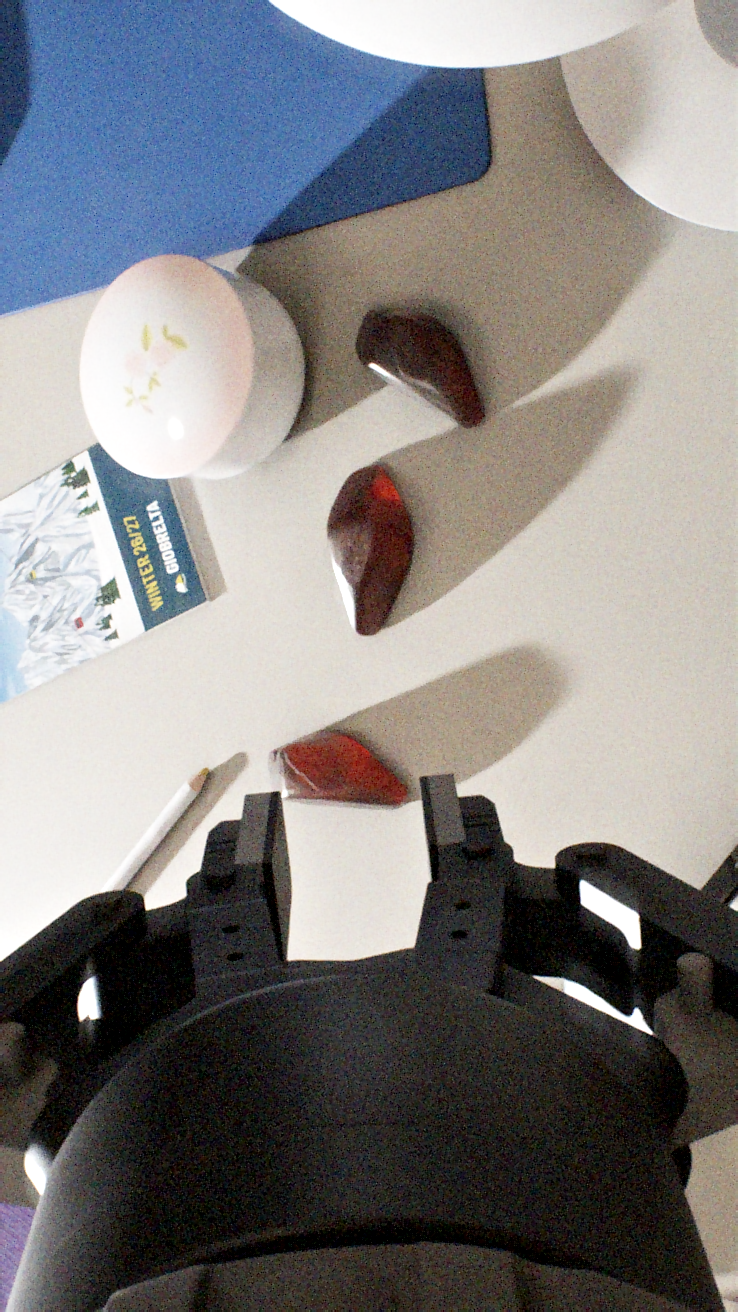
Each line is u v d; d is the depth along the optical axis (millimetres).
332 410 700
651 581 624
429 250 671
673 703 621
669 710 622
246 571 728
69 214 772
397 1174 132
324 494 704
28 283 788
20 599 799
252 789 731
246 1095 146
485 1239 126
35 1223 159
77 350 776
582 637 641
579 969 250
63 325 781
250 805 289
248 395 657
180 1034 164
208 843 284
